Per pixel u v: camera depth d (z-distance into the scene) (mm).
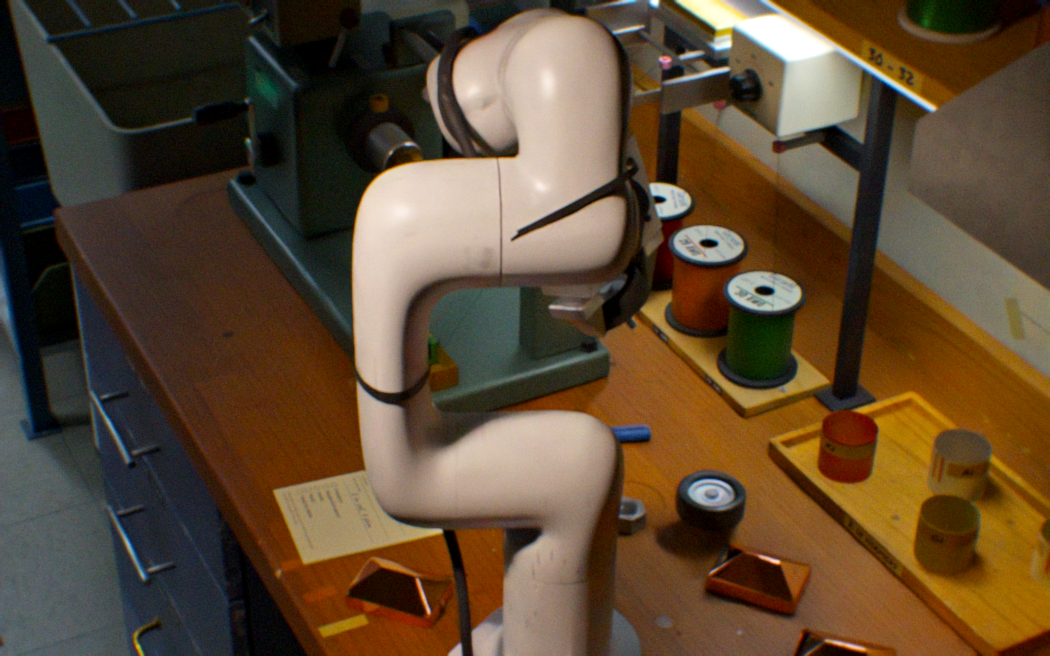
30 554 2887
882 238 1889
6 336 3403
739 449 1711
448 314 1835
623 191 1109
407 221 1096
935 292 1815
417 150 1856
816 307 1919
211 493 1707
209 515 1777
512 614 1302
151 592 2169
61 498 3005
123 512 2066
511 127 1222
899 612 1526
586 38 1096
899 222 1856
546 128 1094
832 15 1463
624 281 1441
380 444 1187
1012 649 1473
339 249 1938
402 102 1917
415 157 1835
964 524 1583
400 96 1912
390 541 1591
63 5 2689
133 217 2060
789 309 1729
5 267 2961
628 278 1424
